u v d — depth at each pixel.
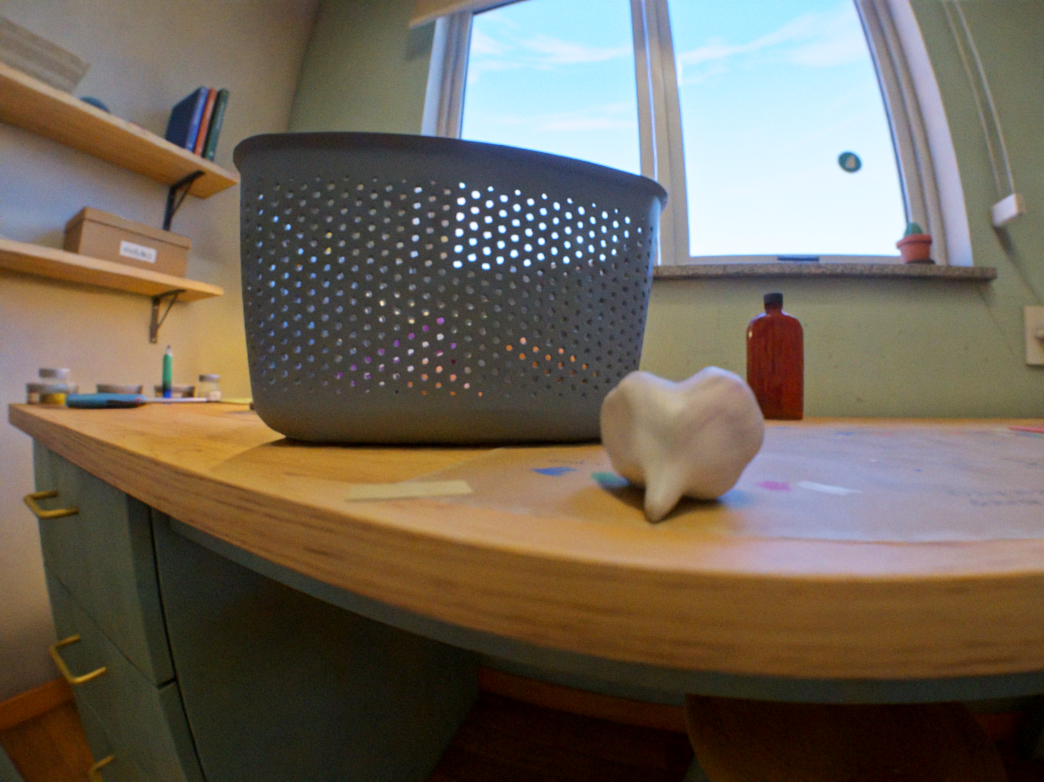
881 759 0.212
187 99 0.718
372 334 0.234
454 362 0.325
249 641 0.298
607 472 0.197
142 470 0.174
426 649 0.600
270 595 0.329
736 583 0.085
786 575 0.081
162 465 0.165
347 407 0.236
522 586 0.101
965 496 0.121
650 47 0.823
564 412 0.273
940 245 0.625
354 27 1.052
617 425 0.149
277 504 0.133
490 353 0.253
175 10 0.682
